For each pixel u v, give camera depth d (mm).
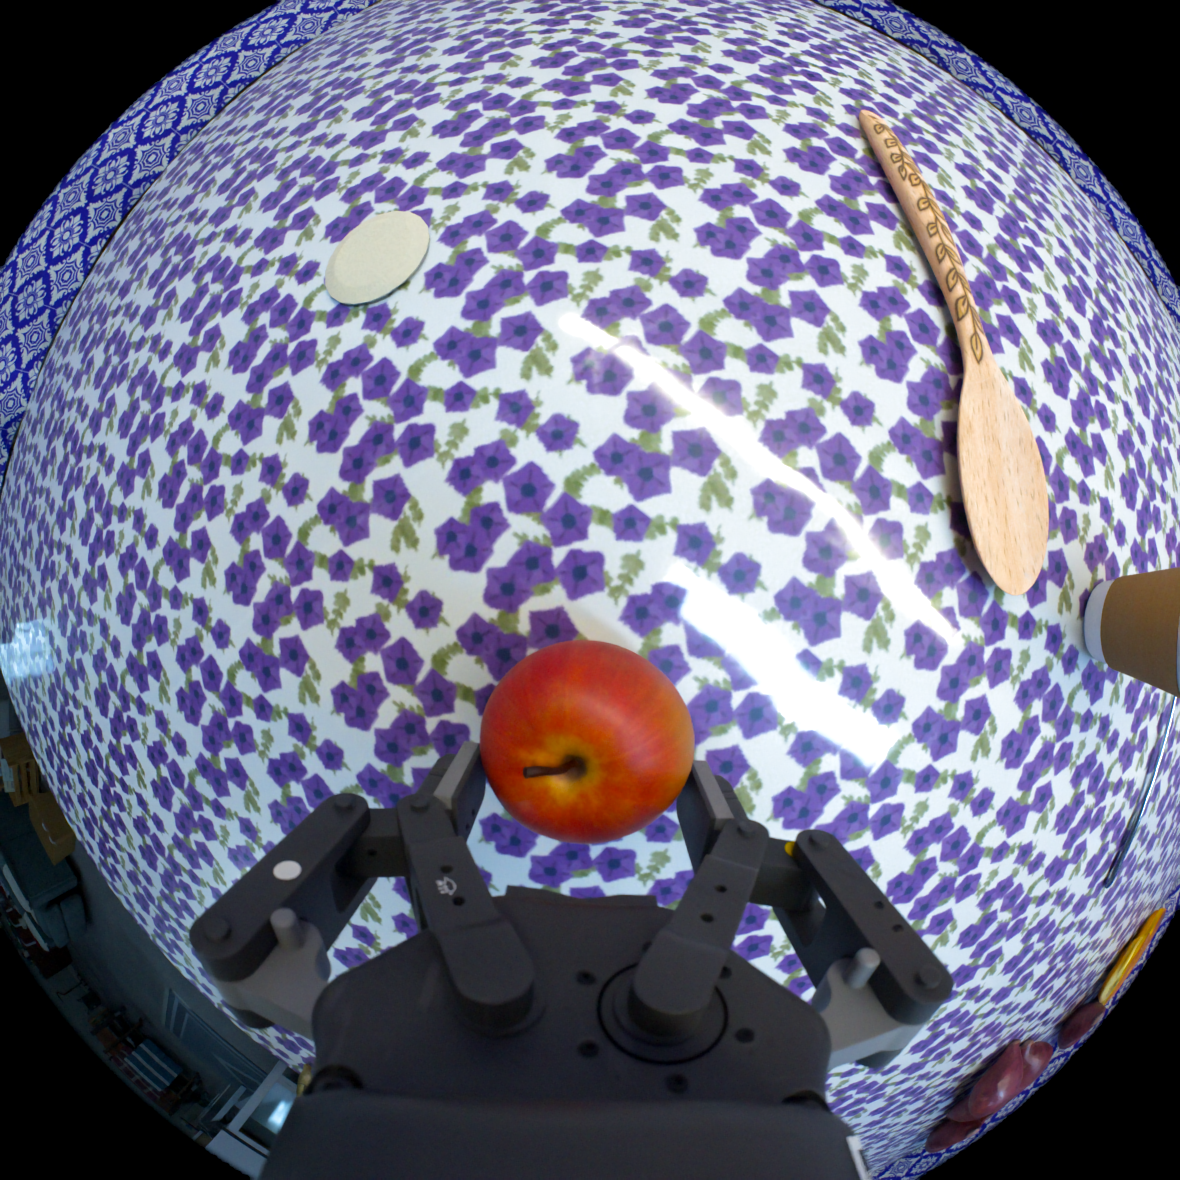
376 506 182
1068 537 152
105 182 136
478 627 180
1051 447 150
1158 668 94
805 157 155
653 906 79
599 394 172
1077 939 152
